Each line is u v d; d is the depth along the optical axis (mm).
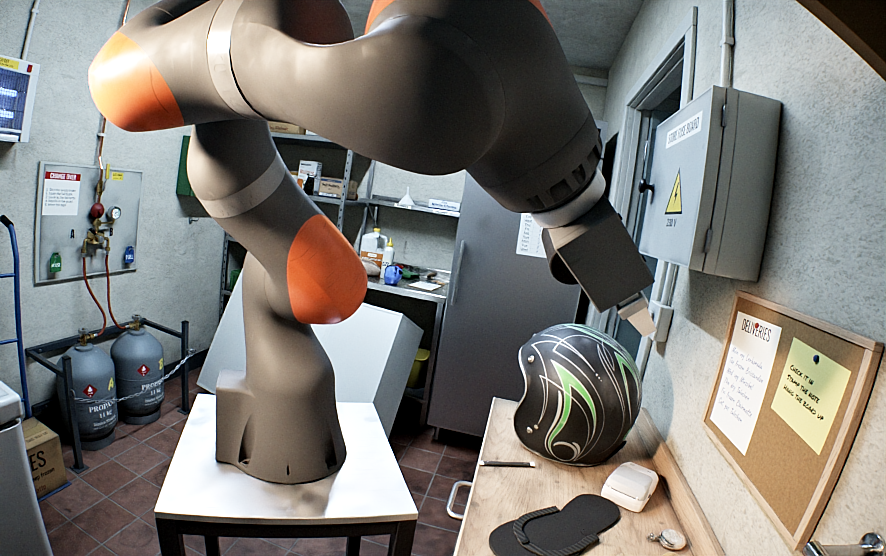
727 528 498
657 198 850
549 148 276
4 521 613
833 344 373
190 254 2624
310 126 293
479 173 306
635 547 556
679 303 942
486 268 2276
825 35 436
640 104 1773
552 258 348
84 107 1648
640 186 890
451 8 221
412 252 3116
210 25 318
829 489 319
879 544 228
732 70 766
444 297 2490
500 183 301
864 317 341
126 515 1338
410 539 678
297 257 621
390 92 229
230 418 702
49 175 1522
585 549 552
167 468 1708
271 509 608
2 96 1215
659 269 1097
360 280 708
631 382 770
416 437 2517
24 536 659
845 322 372
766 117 570
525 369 847
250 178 542
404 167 280
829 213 430
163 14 392
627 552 545
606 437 755
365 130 255
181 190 2386
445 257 3069
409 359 2315
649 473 713
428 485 2050
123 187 1976
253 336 719
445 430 2659
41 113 1429
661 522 618
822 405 367
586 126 285
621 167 1919
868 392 307
